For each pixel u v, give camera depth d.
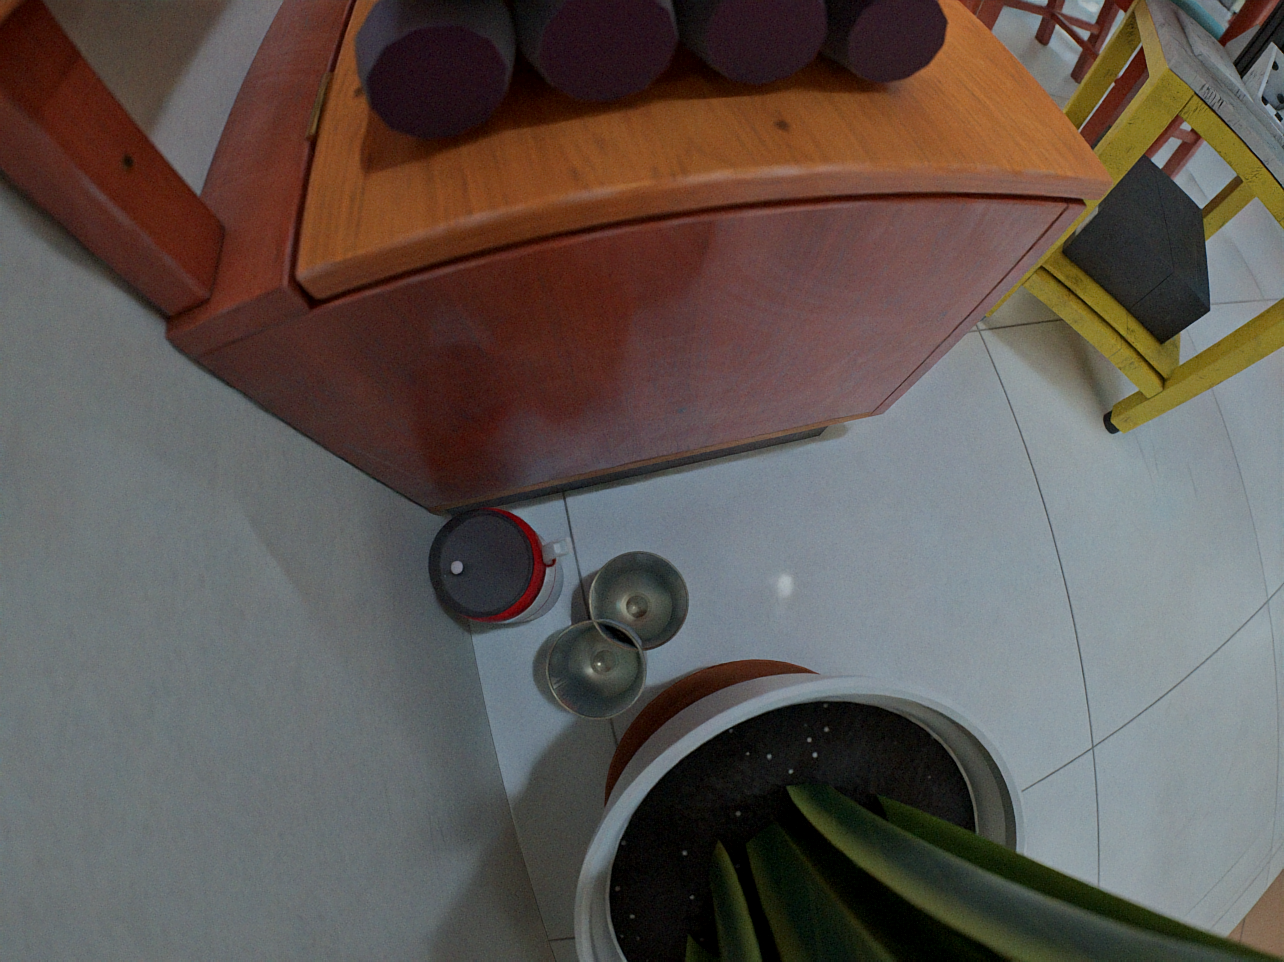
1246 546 0.561
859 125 0.197
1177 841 0.439
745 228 0.217
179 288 0.162
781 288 0.271
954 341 0.386
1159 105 0.257
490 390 0.310
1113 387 0.636
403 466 0.389
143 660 0.137
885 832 0.196
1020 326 0.660
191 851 0.123
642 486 0.601
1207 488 0.591
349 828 0.232
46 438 0.108
